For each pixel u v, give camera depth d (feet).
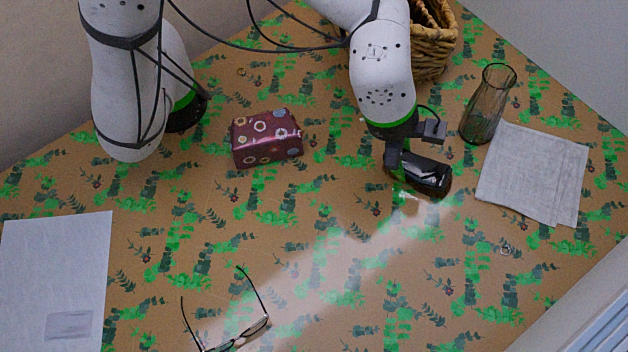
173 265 3.628
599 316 1.166
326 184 3.889
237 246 3.683
